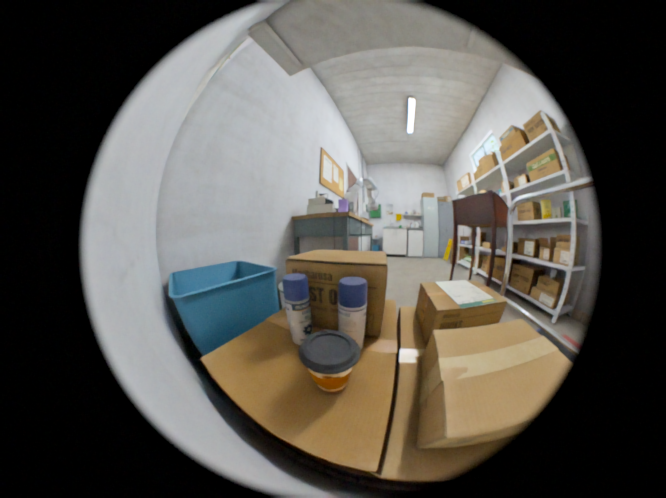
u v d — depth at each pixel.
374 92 1.335
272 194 0.877
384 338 0.296
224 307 0.279
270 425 0.057
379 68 0.759
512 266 0.860
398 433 0.055
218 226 0.522
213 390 0.145
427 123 1.866
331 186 1.780
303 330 0.269
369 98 1.514
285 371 0.182
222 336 0.248
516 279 0.684
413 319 0.401
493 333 0.120
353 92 1.386
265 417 0.068
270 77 0.431
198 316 0.194
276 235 0.953
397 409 0.104
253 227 0.752
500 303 0.181
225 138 0.419
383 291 0.293
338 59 0.642
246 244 0.708
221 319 0.261
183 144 0.212
